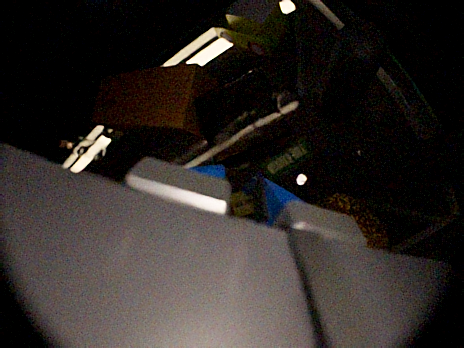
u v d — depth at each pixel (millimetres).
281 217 51
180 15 1563
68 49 2457
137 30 1775
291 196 66
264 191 74
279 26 228
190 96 217
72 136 2086
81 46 2264
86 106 2005
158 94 230
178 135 282
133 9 1861
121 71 1798
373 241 181
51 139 2353
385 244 184
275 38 240
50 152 2337
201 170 62
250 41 266
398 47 211
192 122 233
